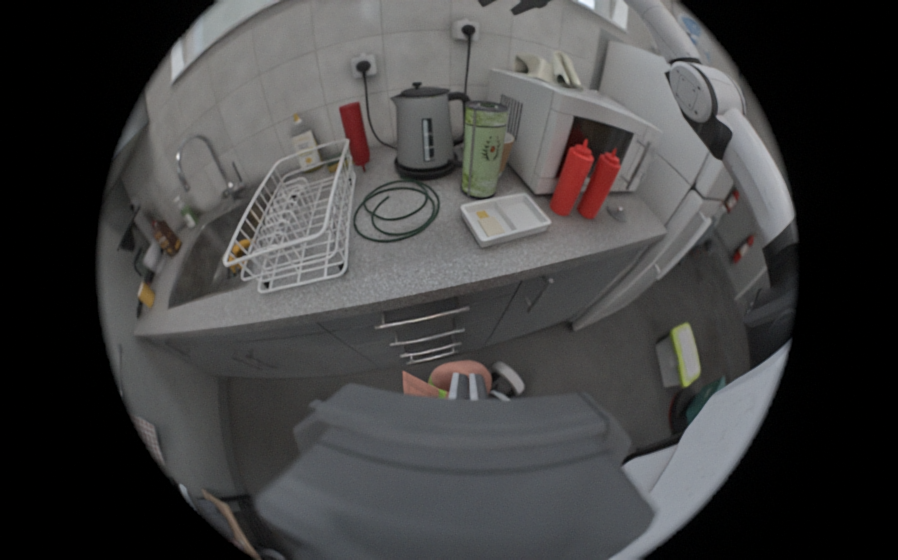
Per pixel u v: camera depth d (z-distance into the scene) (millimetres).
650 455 84
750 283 790
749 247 772
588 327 1209
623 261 638
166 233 332
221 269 575
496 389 818
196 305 305
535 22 359
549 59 484
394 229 436
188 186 272
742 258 969
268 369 706
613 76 451
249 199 544
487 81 556
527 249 408
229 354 508
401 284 363
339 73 425
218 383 773
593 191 414
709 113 59
